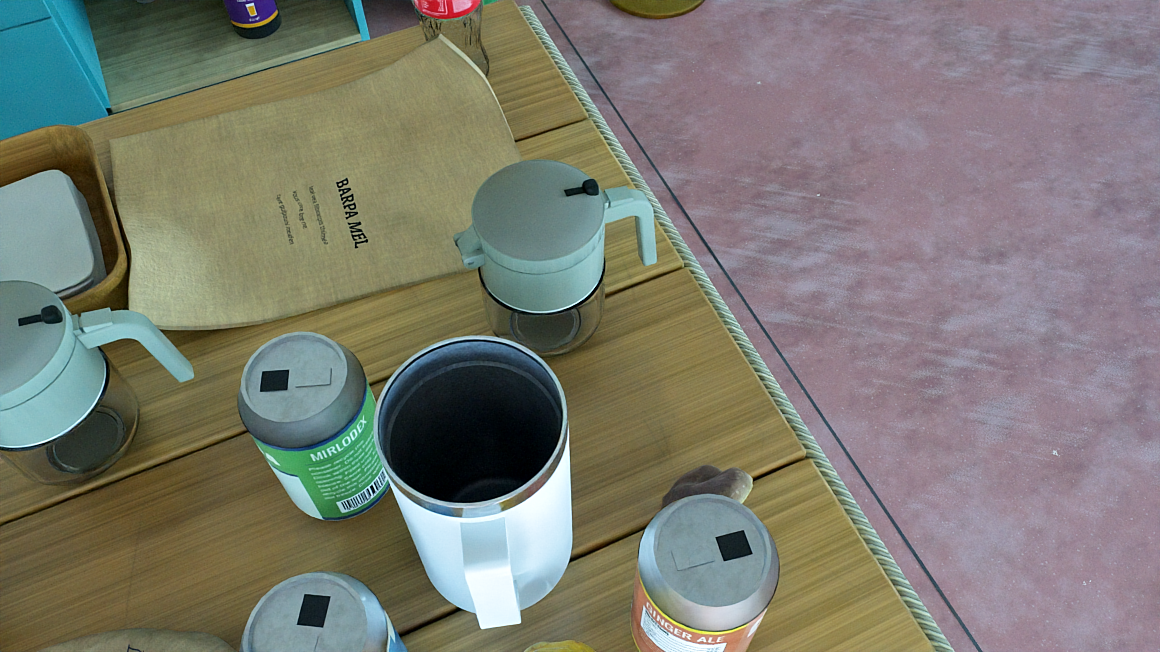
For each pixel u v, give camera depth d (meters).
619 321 0.656
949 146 2.000
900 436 1.629
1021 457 1.605
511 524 0.437
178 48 2.027
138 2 2.112
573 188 0.559
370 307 0.664
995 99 2.075
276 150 0.742
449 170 0.729
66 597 0.553
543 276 0.548
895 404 1.663
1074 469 1.592
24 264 0.654
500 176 0.568
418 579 0.557
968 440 1.623
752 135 2.022
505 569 0.415
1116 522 1.540
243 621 0.545
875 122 2.040
